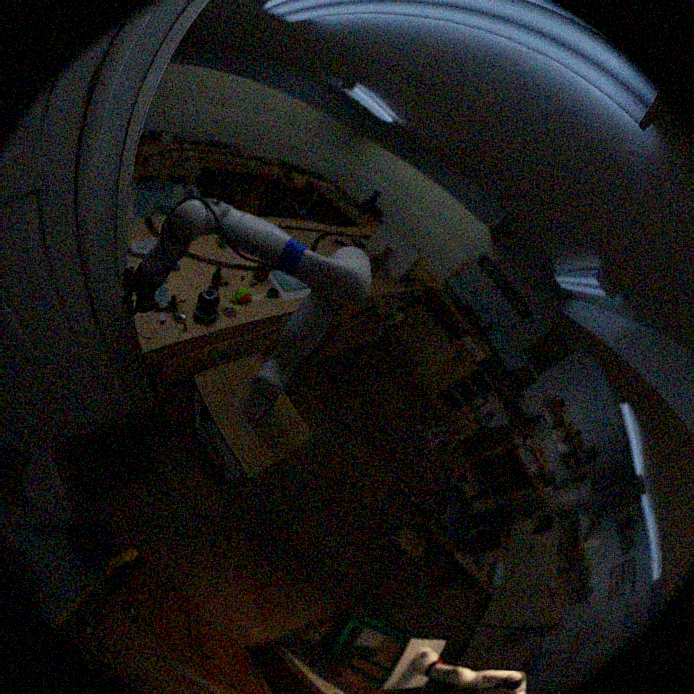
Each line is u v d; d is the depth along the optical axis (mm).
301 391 2095
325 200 3405
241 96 1441
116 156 214
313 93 1436
